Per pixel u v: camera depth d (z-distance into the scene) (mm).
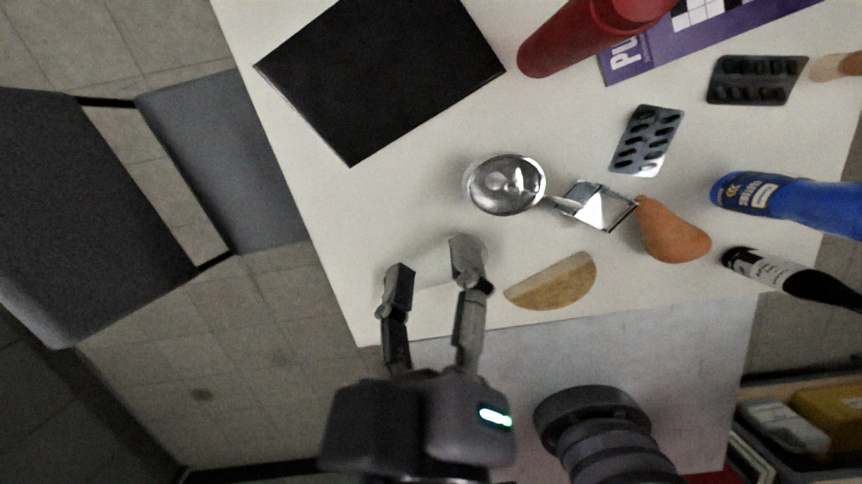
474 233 442
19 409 1188
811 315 1409
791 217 335
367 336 517
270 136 386
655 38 342
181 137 628
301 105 363
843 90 370
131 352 1466
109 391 1552
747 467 1137
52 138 475
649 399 607
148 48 965
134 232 552
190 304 1358
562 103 374
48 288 429
